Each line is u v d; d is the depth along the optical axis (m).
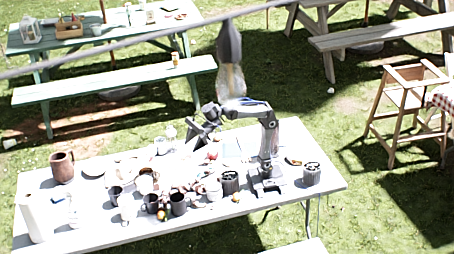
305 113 4.871
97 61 5.981
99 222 2.747
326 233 3.590
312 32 5.628
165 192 2.862
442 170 4.081
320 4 5.142
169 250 3.538
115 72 4.763
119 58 6.068
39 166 4.408
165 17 5.030
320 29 5.310
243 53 6.001
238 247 3.527
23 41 4.742
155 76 4.656
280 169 2.975
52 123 4.965
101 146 4.604
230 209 2.775
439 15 5.446
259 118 2.741
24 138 4.776
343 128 4.633
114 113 5.055
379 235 3.549
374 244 3.484
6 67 5.999
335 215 3.731
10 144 4.637
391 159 4.076
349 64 5.636
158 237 3.641
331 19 6.686
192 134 2.582
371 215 3.712
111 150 4.545
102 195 2.927
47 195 2.953
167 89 5.394
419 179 4.007
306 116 4.828
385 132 4.548
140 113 5.030
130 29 4.840
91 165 3.145
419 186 3.940
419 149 4.320
